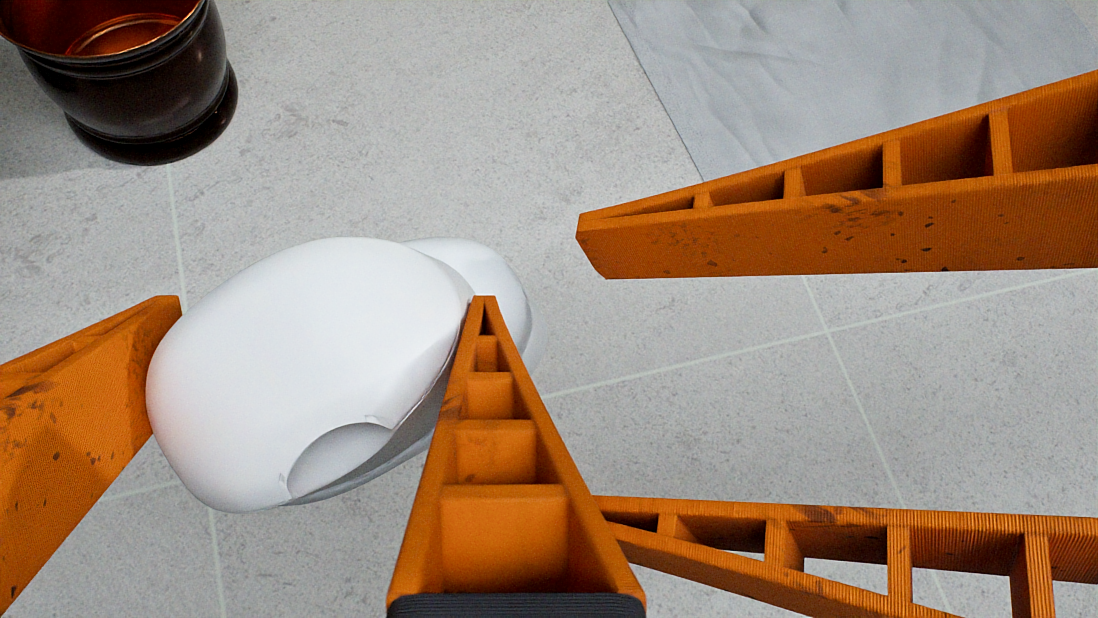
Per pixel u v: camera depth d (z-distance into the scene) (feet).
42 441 0.338
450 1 1.688
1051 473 1.415
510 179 1.529
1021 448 1.428
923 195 0.407
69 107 1.308
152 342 0.434
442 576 0.261
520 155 1.553
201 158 1.470
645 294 1.464
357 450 0.420
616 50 1.687
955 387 1.461
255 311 0.395
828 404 1.419
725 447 1.365
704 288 1.483
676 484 1.329
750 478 1.348
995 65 1.793
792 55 1.734
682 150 1.603
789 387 1.423
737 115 1.651
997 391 1.468
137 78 1.261
